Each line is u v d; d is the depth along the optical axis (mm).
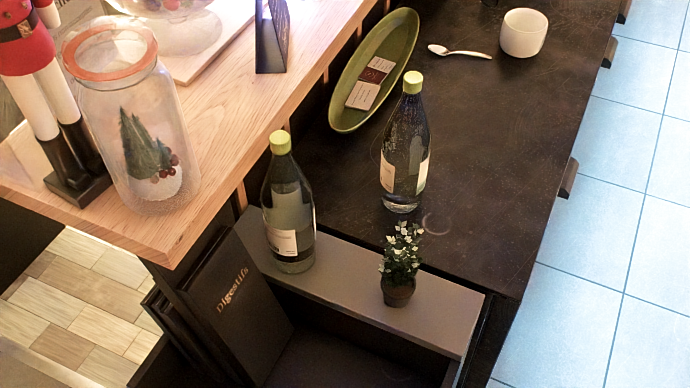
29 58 675
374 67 1432
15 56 667
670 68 2818
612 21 1554
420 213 1178
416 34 1470
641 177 2413
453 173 1242
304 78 1013
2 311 2067
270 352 1098
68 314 2057
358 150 1284
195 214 835
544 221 1164
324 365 1119
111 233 824
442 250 1125
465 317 1039
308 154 1278
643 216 2294
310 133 1316
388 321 1036
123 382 1908
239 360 1024
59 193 846
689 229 2255
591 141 2537
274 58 1041
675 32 2983
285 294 1119
